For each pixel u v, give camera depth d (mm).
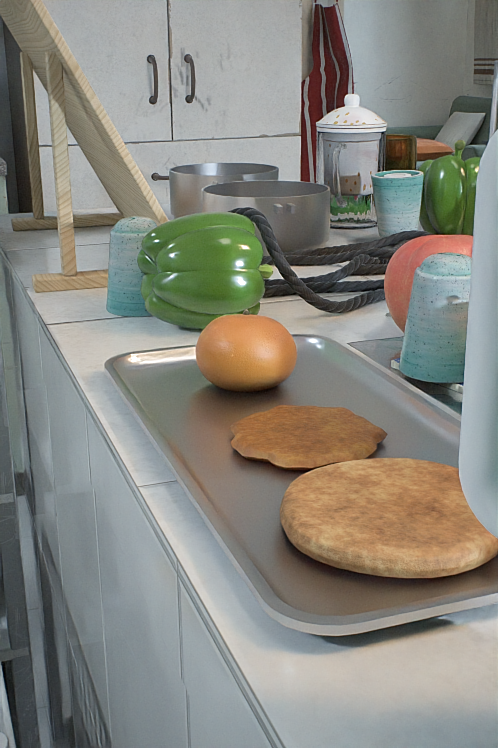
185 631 398
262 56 2411
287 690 315
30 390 934
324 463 468
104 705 685
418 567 367
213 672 360
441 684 317
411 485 424
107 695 664
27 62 1078
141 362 627
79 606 759
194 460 484
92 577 666
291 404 558
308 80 2833
